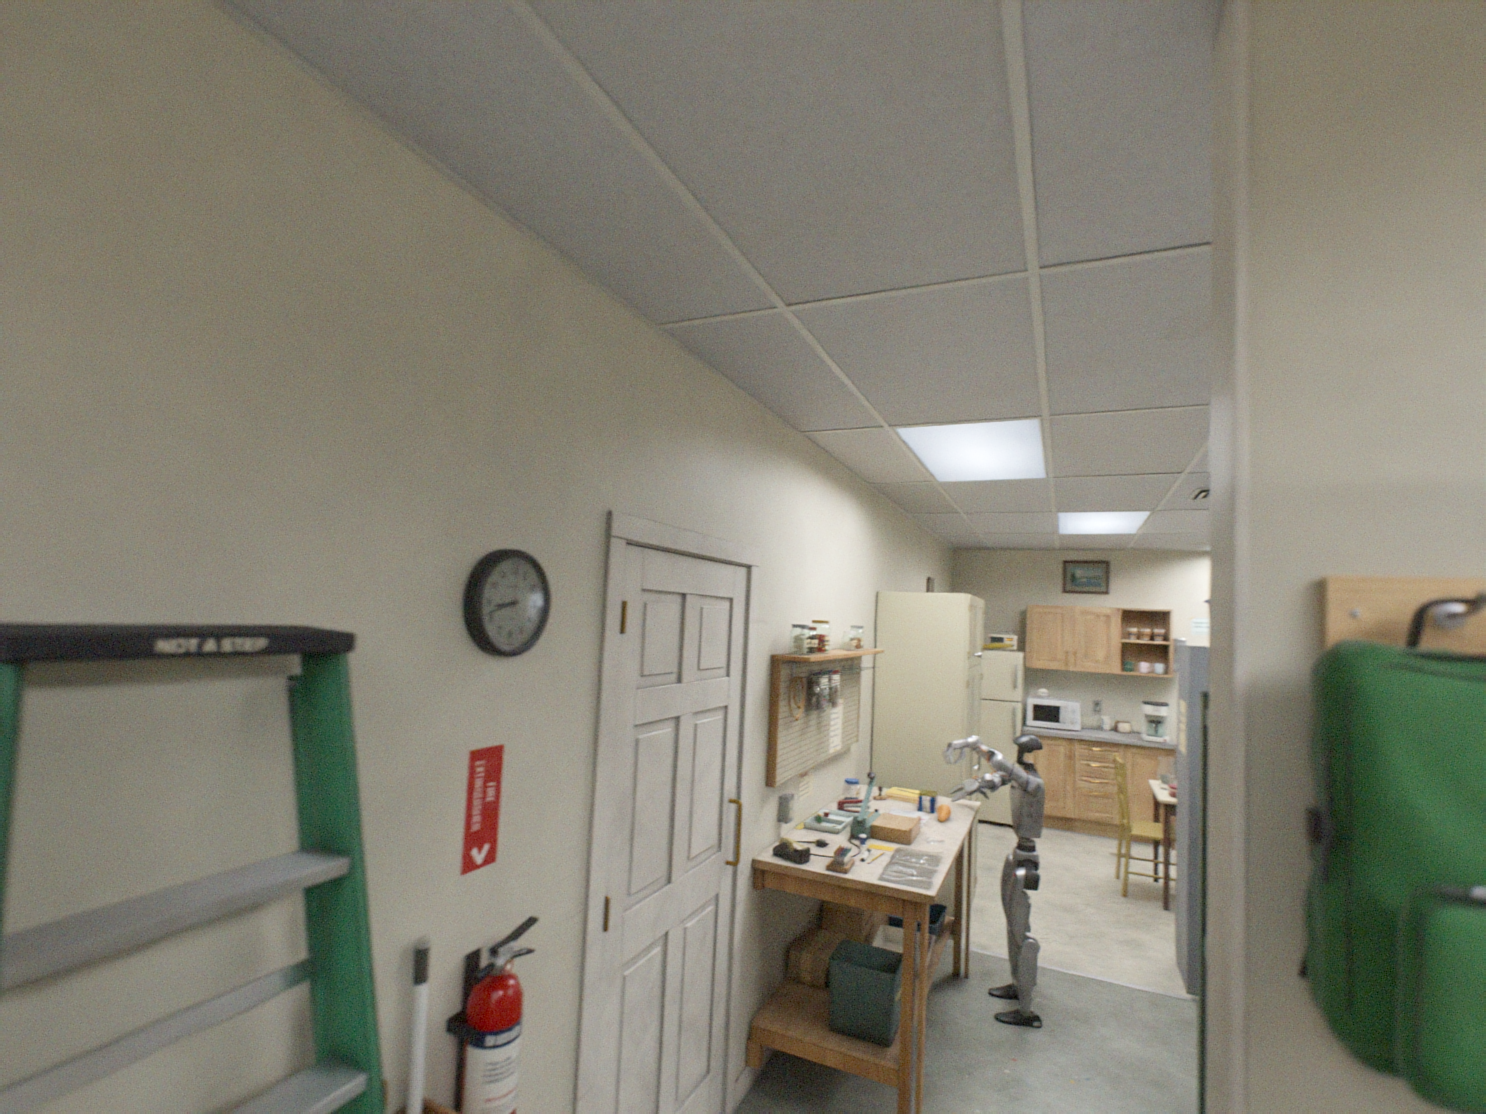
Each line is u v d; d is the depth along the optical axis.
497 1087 1.382
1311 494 0.790
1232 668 0.800
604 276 1.765
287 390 1.102
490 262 1.483
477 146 1.285
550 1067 1.705
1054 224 1.445
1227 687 0.817
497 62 1.083
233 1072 1.048
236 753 1.044
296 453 1.117
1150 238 1.479
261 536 1.071
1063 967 3.928
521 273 1.567
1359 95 0.800
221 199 1.012
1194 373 2.223
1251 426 0.819
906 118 1.161
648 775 2.099
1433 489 0.747
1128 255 1.544
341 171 1.177
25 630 0.761
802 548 3.271
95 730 0.891
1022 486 4.120
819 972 3.037
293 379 1.111
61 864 0.863
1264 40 0.843
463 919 1.447
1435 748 0.625
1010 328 1.955
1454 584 0.721
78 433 0.870
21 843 0.829
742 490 2.655
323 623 1.163
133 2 0.914
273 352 1.082
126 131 0.909
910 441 3.205
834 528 3.717
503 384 1.523
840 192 1.371
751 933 2.807
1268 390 0.814
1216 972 0.845
